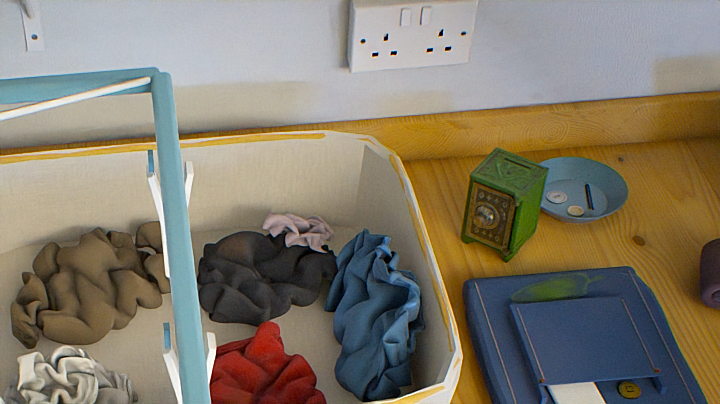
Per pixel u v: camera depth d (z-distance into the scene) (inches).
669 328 53.03
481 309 54.24
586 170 61.81
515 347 52.58
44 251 57.84
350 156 57.46
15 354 55.27
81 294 55.27
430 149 63.44
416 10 57.06
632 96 62.95
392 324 49.08
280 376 52.00
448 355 47.39
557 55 60.89
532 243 59.17
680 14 59.71
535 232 59.70
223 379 51.69
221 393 50.55
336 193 58.98
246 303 54.67
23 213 58.97
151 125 62.17
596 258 58.24
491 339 52.97
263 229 60.30
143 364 54.50
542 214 60.58
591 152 63.72
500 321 53.68
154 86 22.21
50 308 56.29
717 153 63.18
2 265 59.40
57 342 55.06
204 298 55.12
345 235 59.72
